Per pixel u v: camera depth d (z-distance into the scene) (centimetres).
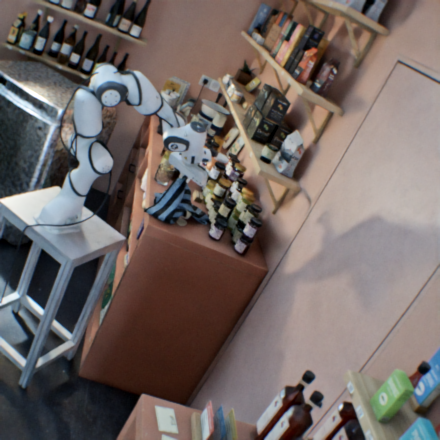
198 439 137.1
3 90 308.6
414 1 199.5
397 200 169.9
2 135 312.3
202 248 240.1
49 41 397.6
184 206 247.4
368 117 207.3
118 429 255.1
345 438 139.2
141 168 333.1
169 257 241.4
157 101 207.3
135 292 249.6
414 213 158.7
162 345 265.9
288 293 221.9
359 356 160.3
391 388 112.7
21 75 317.8
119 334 261.1
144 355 268.5
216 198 269.1
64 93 323.6
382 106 199.2
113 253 247.2
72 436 238.7
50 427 237.1
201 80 420.2
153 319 257.7
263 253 262.1
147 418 138.4
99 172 214.1
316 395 131.2
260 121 273.9
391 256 162.9
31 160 309.7
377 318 158.7
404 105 184.0
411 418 119.9
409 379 115.9
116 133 438.6
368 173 193.4
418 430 100.0
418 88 178.4
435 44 175.7
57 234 223.3
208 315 258.3
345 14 218.6
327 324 184.7
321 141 242.7
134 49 405.6
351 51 243.5
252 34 356.9
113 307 253.0
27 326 285.8
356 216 191.6
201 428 141.4
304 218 232.5
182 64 413.8
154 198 257.5
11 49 398.1
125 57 389.8
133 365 271.4
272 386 205.4
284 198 261.3
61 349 263.6
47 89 316.2
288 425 133.9
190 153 228.9
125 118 432.8
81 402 258.9
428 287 141.2
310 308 200.2
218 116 382.2
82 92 198.6
